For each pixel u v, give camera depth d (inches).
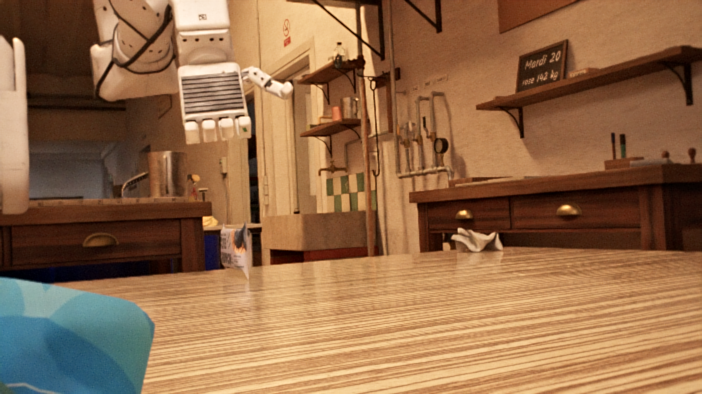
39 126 525.24
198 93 31.44
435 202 104.80
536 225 84.03
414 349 11.16
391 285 21.56
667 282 18.57
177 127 363.89
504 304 15.91
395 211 149.67
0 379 6.05
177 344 12.80
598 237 96.36
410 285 21.26
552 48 102.90
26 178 36.68
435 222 104.98
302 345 12.04
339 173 176.01
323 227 150.30
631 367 9.18
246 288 23.05
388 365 10.07
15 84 40.51
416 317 14.61
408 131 143.45
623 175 70.13
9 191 36.47
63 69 504.22
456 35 126.40
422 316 14.71
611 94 93.38
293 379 9.50
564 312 14.24
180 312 17.54
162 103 397.92
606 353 10.12
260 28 230.90
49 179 694.15
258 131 235.83
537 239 107.98
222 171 274.26
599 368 9.22
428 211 106.72
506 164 114.39
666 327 11.96
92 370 6.14
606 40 93.88
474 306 15.84
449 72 128.87
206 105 31.15
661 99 86.06
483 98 119.55
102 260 78.03
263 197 228.48
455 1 126.33
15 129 36.28
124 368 6.17
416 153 140.78
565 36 100.96
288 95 29.72
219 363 10.85
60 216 75.02
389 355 10.79
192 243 82.72
